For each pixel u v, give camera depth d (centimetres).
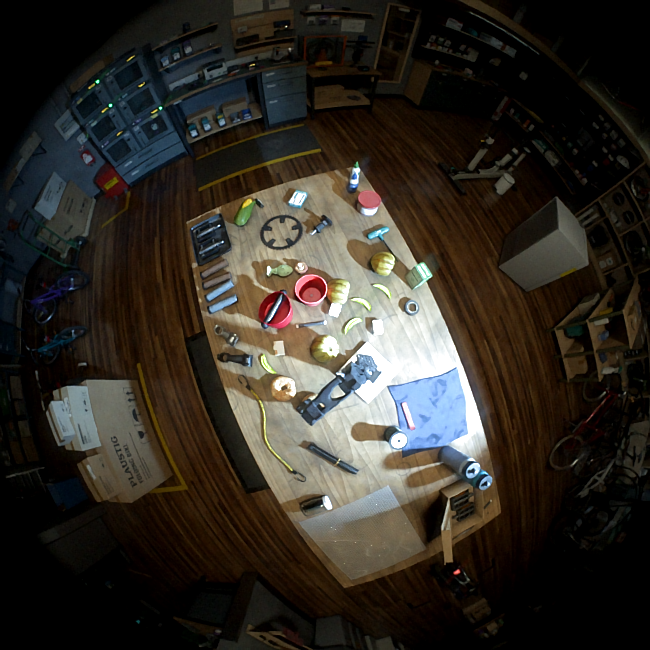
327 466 76.9
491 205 215.2
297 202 93.5
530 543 138.4
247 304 85.8
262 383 80.9
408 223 197.1
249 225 92.2
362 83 213.6
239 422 77.4
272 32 98.0
